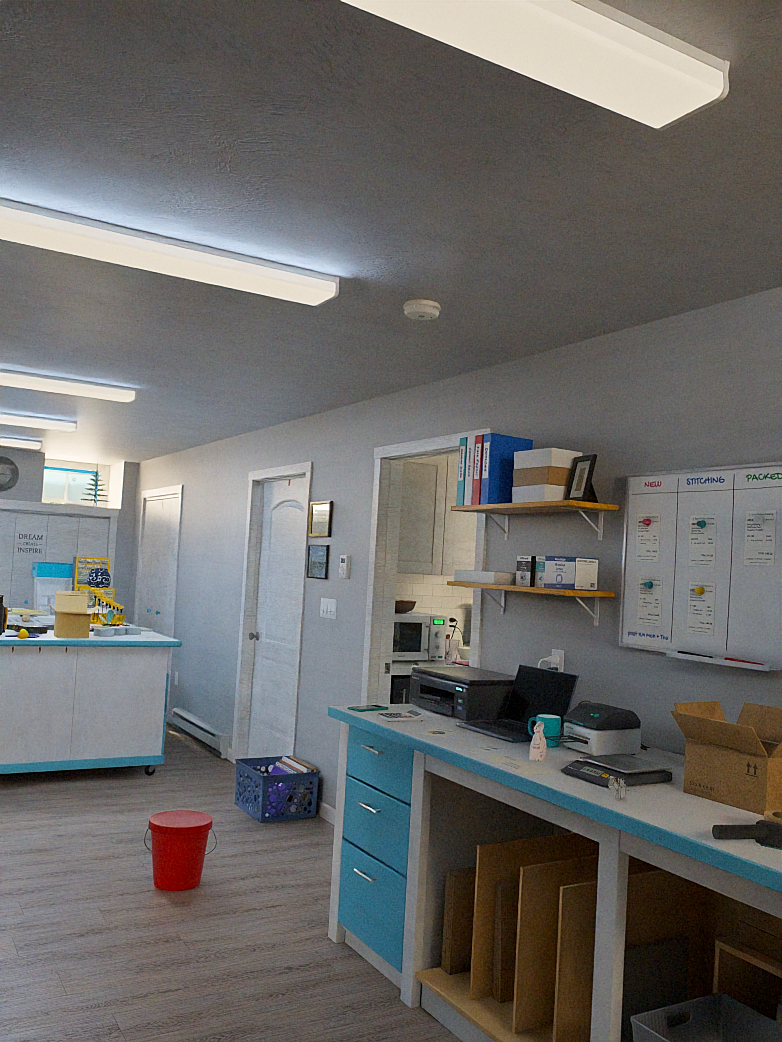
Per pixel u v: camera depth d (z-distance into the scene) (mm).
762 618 2763
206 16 1569
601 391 3471
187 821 4031
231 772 6204
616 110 1685
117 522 9377
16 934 3431
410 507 5440
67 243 2592
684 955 2736
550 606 3641
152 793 5549
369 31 1586
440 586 5907
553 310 3196
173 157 2135
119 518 9388
